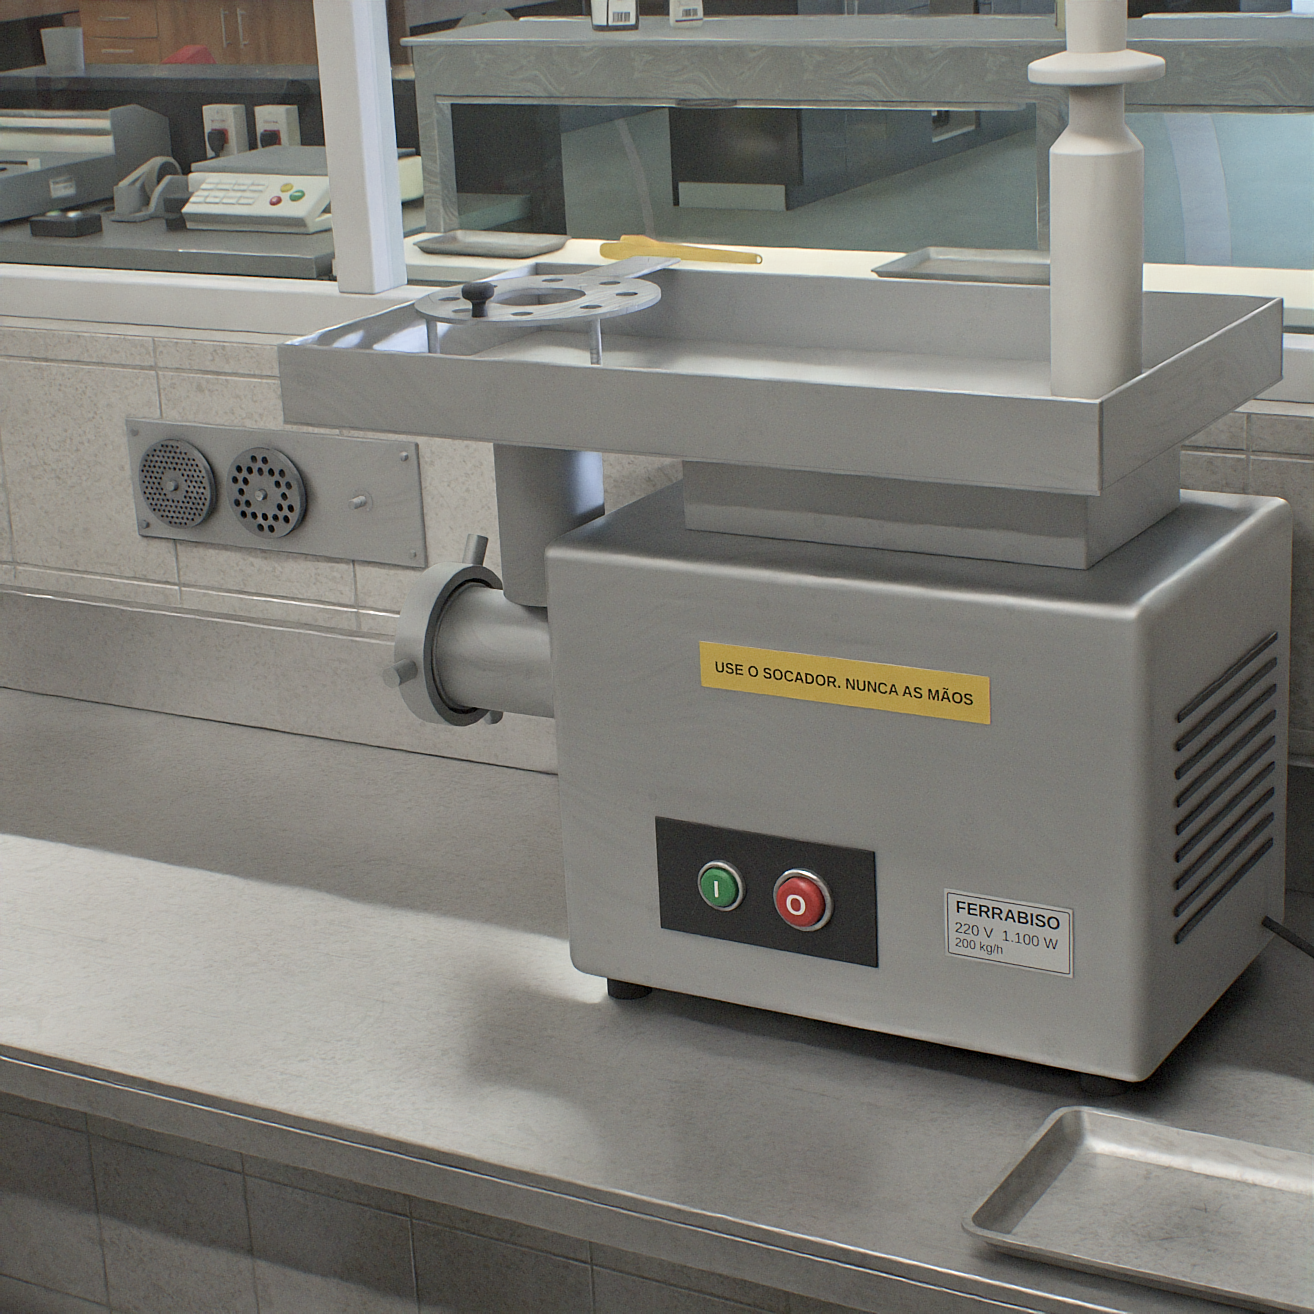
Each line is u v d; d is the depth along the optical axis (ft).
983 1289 5.083
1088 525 5.505
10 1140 9.510
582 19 17.250
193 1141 9.040
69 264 17.509
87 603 8.484
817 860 5.839
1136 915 5.500
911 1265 5.151
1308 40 13.911
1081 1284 5.042
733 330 6.677
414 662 6.569
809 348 6.570
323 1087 5.971
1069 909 5.567
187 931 6.830
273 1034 6.239
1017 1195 5.316
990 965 5.704
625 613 5.913
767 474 5.842
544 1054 6.066
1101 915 5.536
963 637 5.510
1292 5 58.770
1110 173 5.664
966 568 5.594
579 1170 5.555
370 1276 8.804
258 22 40.003
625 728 6.003
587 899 6.197
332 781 7.800
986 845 5.624
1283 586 5.984
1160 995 5.608
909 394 5.320
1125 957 5.536
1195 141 40.529
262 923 6.852
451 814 7.501
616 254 15.757
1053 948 5.612
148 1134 9.142
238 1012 6.361
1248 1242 5.142
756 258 15.438
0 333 8.419
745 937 5.995
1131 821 5.440
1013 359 6.323
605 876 6.151
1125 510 5.670
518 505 6.369
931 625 5.539
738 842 5.930
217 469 8.116
